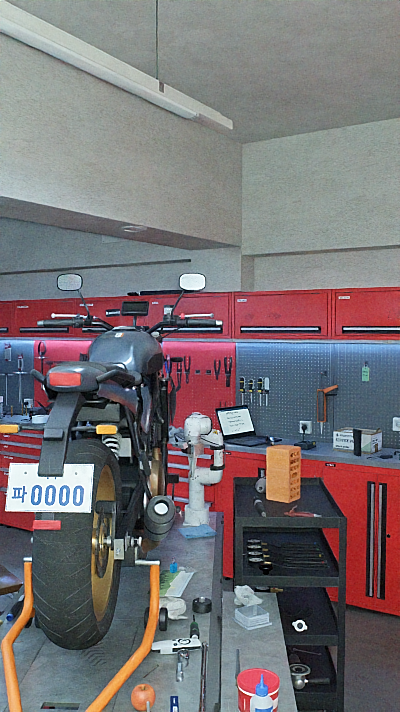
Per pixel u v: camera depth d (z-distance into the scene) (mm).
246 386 5001
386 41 3042
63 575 1709
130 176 3707
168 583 2580
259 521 2734
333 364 4620
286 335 4525
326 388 4599
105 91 3513
